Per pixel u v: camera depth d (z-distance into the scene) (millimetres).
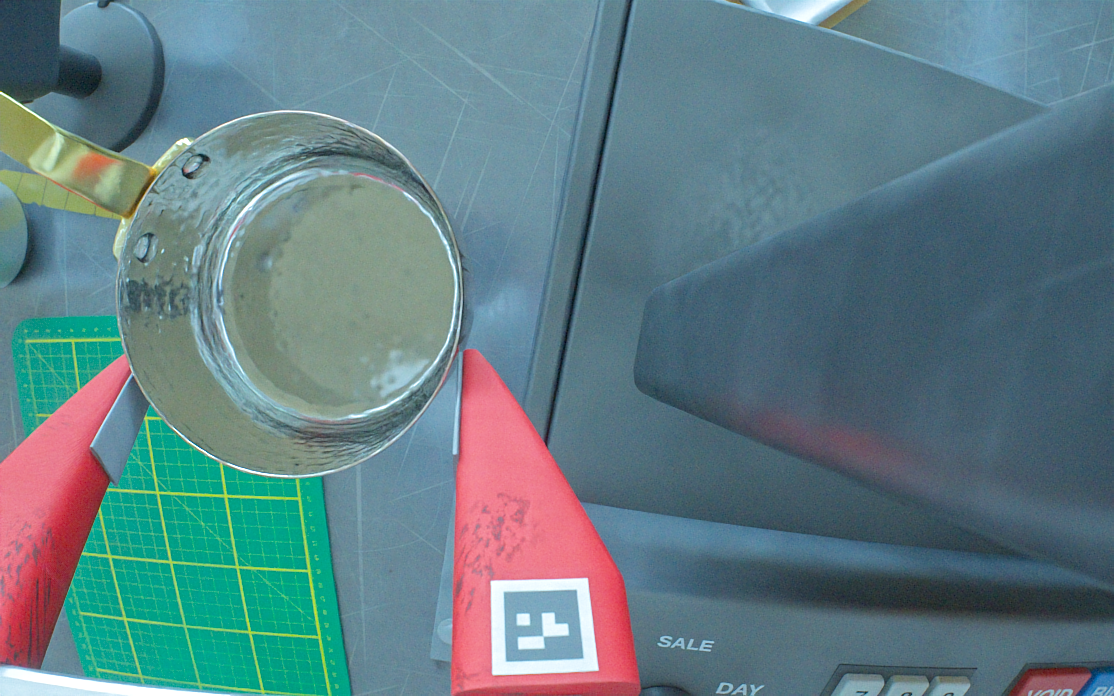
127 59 325
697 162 245
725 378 114
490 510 130
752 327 104
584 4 338
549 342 256
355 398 207
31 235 347
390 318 206
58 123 330
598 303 253
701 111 242
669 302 174
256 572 387
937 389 52
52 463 127
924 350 55
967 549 276
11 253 326
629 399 260
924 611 215
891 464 59
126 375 153
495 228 358
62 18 329
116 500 378
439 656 400
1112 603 232
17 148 116
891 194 67
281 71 340
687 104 241
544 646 108
